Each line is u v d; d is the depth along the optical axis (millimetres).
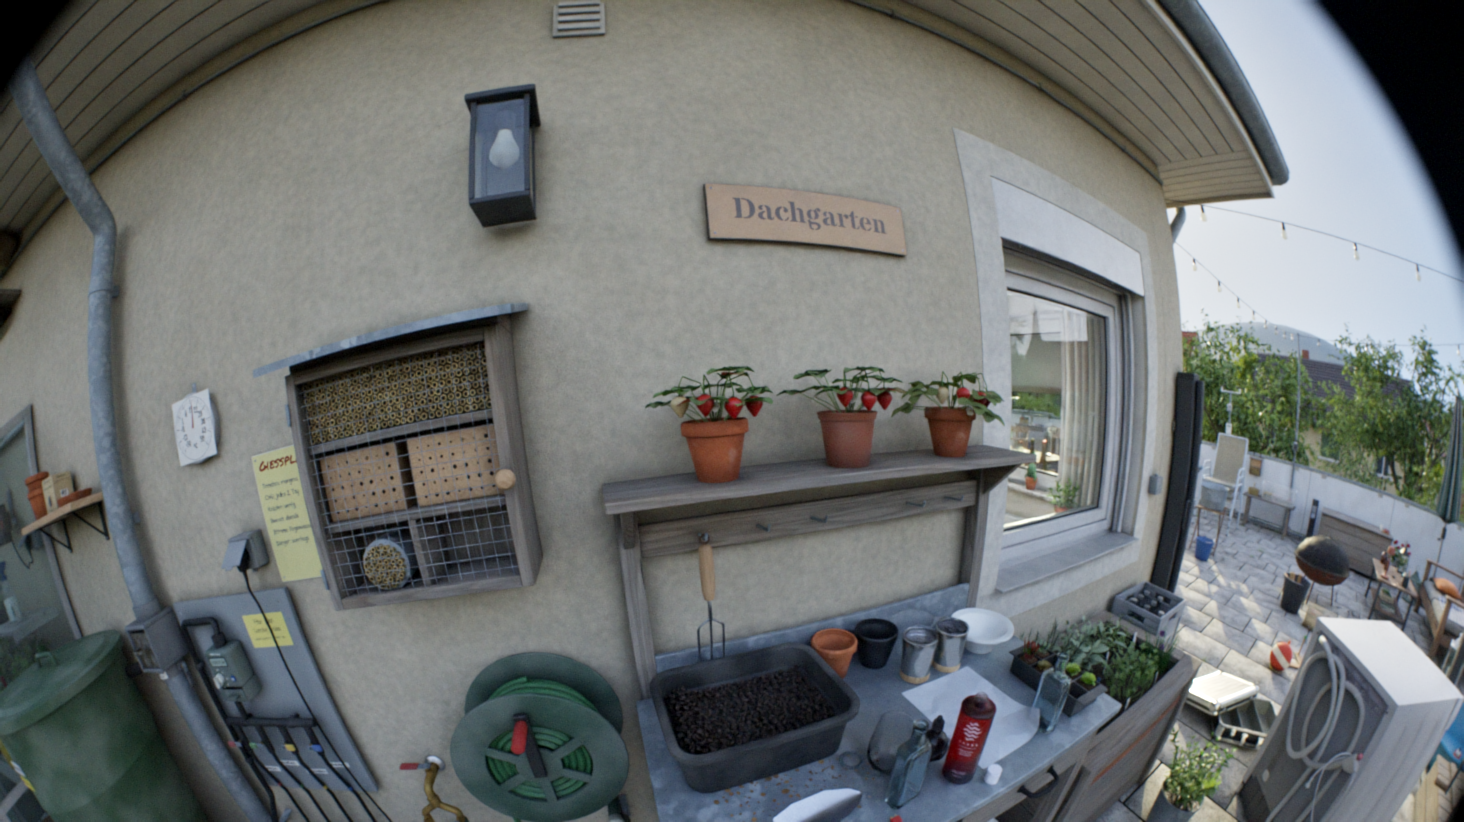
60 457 455
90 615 594
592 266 796
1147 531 1505
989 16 621
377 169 620
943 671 963
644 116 716
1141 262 1108
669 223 801
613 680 1046
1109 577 1478
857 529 1081
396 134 603
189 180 438
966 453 961
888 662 1044
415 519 717
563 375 844
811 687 895
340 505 688
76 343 403
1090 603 1477
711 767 692
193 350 594
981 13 621
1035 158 903
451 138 642
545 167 712
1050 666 811
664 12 626
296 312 663
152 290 495
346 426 650
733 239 827
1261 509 3061
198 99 339
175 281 520
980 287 981
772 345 916
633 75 677
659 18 631
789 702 840
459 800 1054
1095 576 1435
